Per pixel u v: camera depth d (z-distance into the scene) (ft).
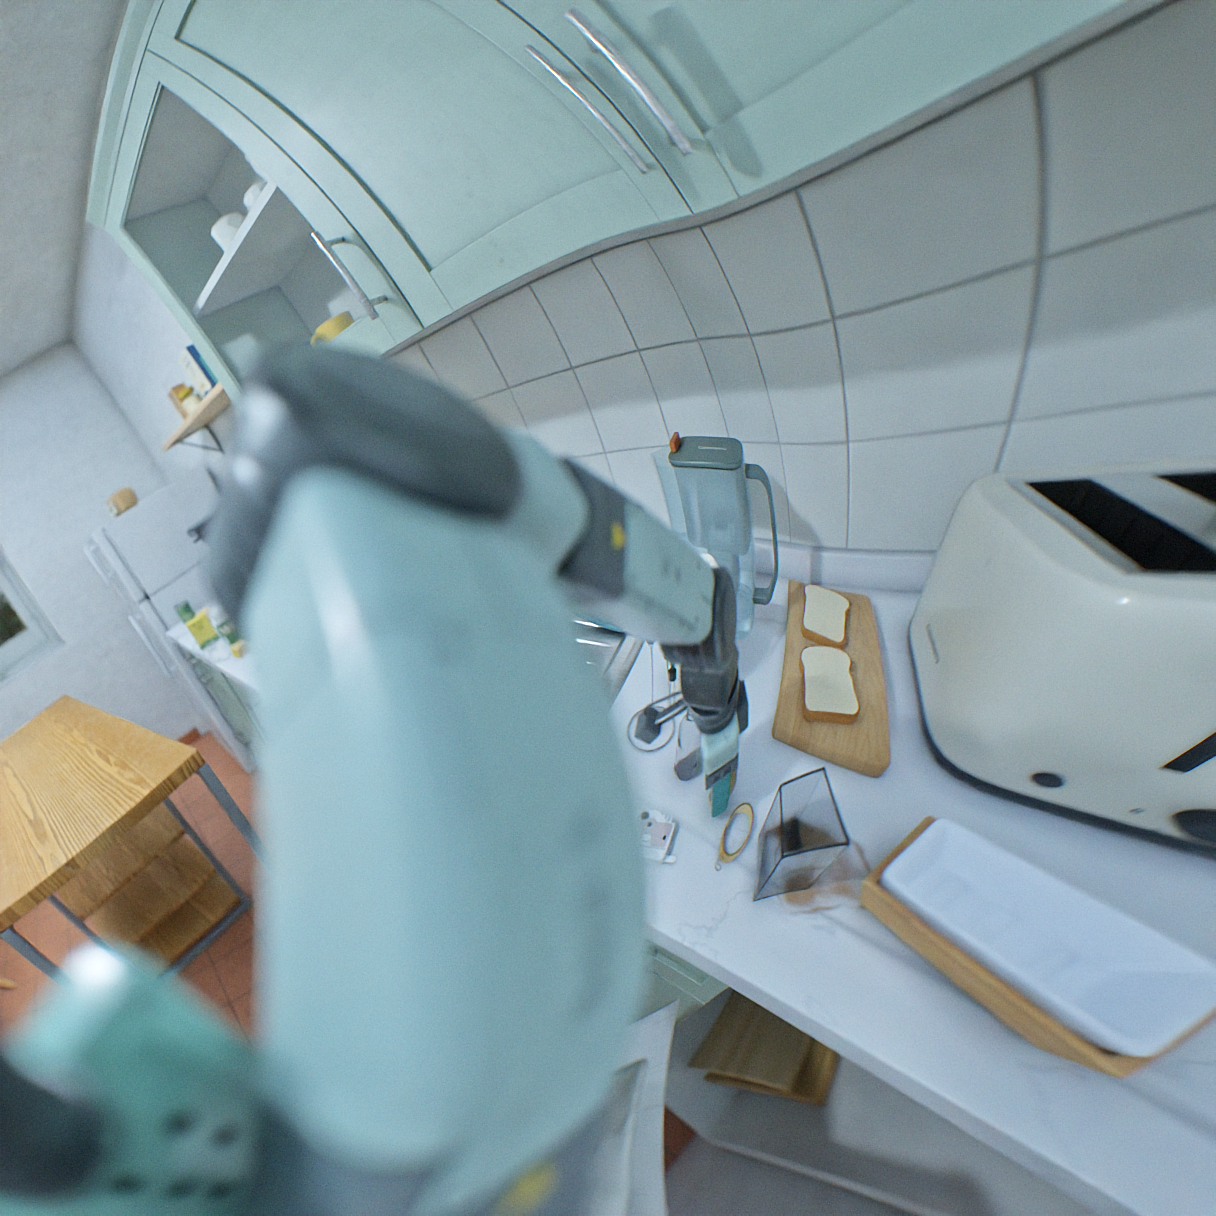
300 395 0.353
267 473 0.402
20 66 1.859
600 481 0.464
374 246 1.367
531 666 0.220
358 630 0.258
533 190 0.608
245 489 0.442
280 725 0.354
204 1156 0.202
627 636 1.413
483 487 0.307
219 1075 0.245
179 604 6.537
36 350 8.147
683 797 0.667
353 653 0.255
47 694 9.081
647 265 0.596
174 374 5.850
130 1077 0.212
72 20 1.359
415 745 0.199
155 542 6.699
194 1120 0.219
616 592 0.467
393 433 0.329
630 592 0.461
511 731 0.192
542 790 0.170
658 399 1.070
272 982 0.264
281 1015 0.233
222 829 6.616
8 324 6.601
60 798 3.183
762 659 0.461
